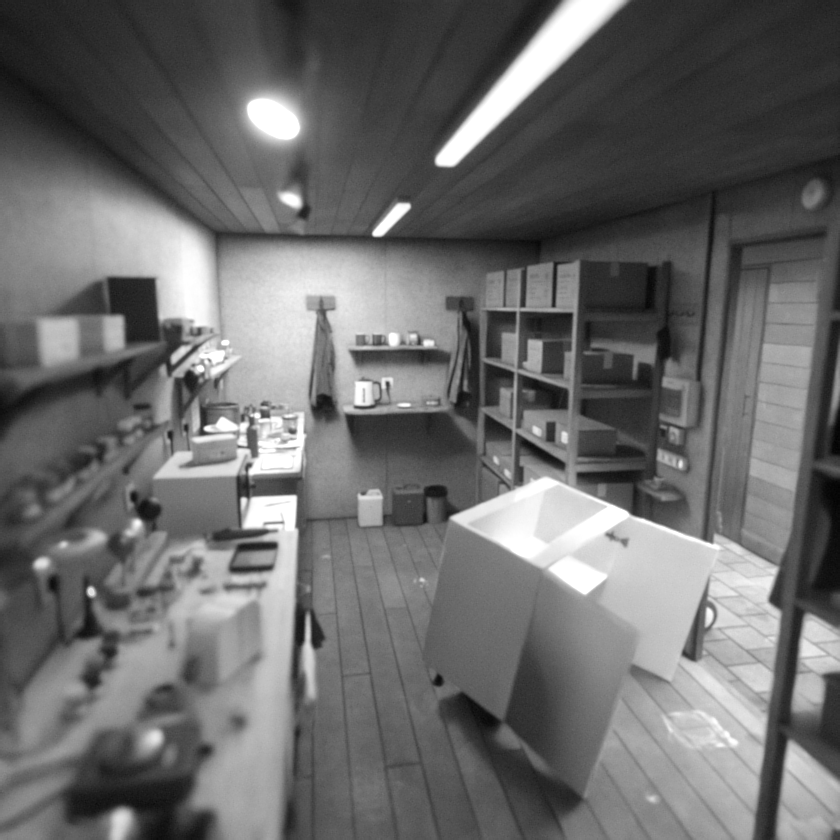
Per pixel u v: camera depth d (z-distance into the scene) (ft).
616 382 10.590
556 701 7.210
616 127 5.807
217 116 5.534
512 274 13.535
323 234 14.671
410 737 7.998
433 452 16.322
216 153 6.886
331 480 15.965
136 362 7.640
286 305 14.961
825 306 5.148
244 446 11.477
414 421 16.073
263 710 4.276
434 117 5.530
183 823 3.022
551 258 15.069
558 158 7.033
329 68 4.400
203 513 7.866
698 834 6.552
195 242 11.814
